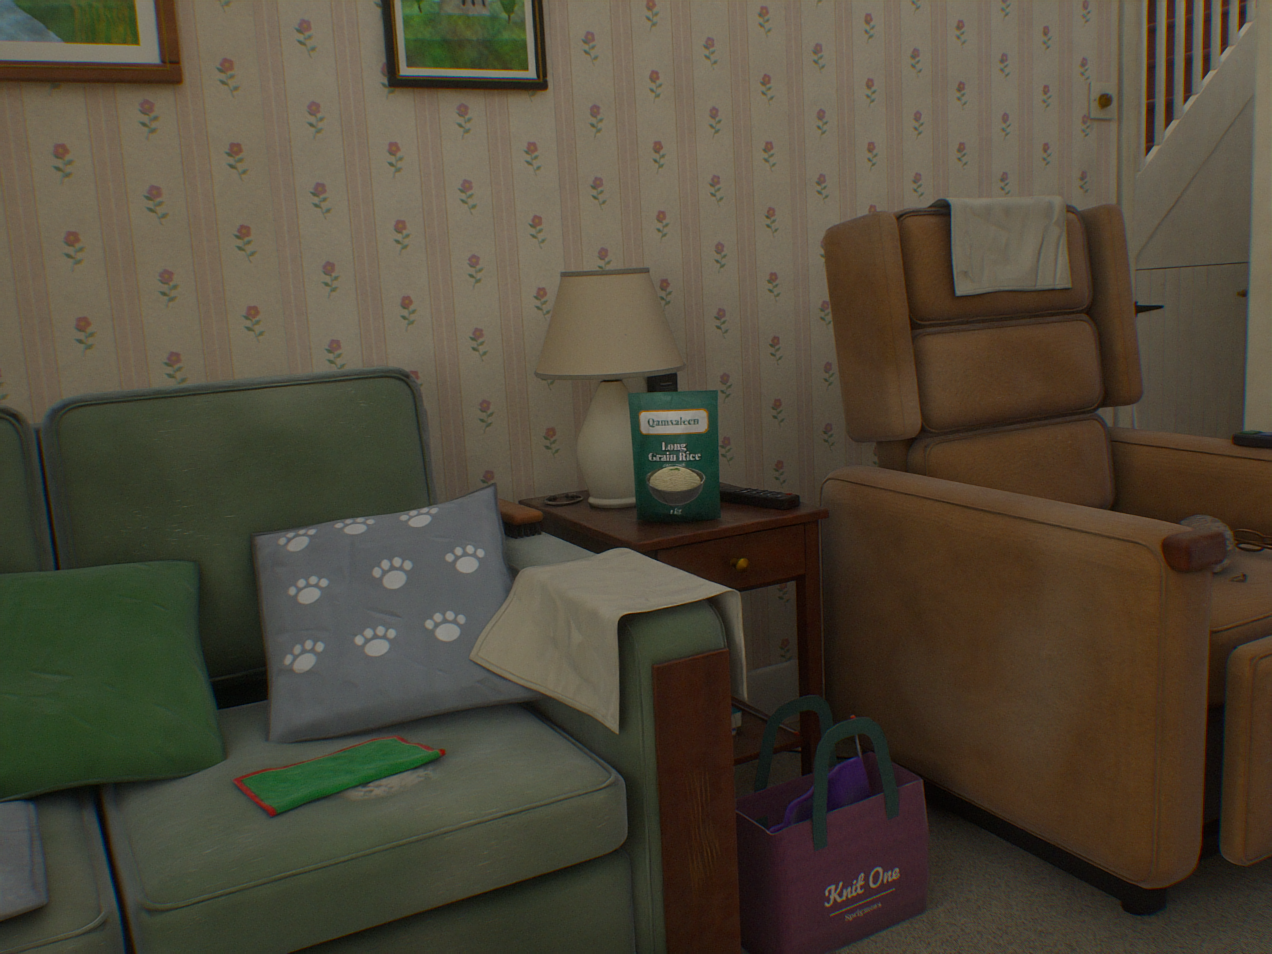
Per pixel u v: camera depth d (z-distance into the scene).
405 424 1.906
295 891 1.240
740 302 2.454
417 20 2.049
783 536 1.999
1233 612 1.742
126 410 1.711
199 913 1.195
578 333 2.017
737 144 2.402
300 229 2.010
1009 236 2.238
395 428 1.889
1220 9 4.751
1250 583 1.838
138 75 1.839
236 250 1.964
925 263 2.162
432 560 1.691
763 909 1.730
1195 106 4.745
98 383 1.889
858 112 2.537
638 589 1.543
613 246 2.298
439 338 2.153
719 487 1.973
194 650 1.587
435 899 1.320
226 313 1.970
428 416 2.162
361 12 2.011
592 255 2.279
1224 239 4.947
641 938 1.524
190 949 1.195
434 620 1.633
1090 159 2.890
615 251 2.301
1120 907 1.841
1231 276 5.001
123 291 1.889
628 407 2.105
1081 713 1.716
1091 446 2.344
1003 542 1.813
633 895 1.517
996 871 1.970
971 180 2.714
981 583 1.865
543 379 2.263
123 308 1.893
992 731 1.881
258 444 1.780
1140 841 1.663
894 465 2.226
